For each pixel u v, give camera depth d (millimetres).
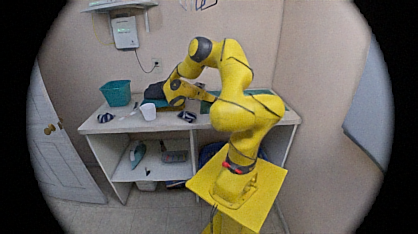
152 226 1273
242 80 511
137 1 871
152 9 1078
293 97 1109
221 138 1740
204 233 1222
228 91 500
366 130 456
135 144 1405
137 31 1136
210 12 1118
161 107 1125
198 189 658
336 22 659
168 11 1095
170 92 906
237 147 555
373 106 425
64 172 1185
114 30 1088
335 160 737
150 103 1023
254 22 1170
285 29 1134
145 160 1428
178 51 1249
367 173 547
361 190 569
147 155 1483
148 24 1122
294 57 1058
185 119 984
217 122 473
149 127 953
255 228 518
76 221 1238
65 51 1156
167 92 944
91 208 1372
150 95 1085
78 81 1301
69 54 1174
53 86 1296
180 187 1597
